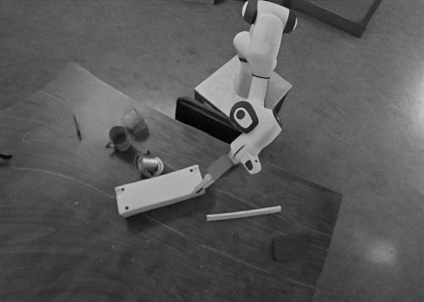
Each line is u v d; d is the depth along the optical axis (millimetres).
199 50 2643
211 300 1009
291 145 2326
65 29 2341
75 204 1075
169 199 1124
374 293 1772
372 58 3207
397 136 2661
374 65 3147
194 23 2820
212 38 2768
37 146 1162
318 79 2812
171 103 2264
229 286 1045
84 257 1009
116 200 1116
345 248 1941
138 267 1013
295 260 1184
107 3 2664
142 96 2227
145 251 1040
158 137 1359
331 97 2724
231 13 3037
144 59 2430
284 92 1736
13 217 1050
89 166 1161
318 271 1173
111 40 2440
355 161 2394
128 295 981
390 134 2654
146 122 1385
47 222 1044
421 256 2009
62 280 986
